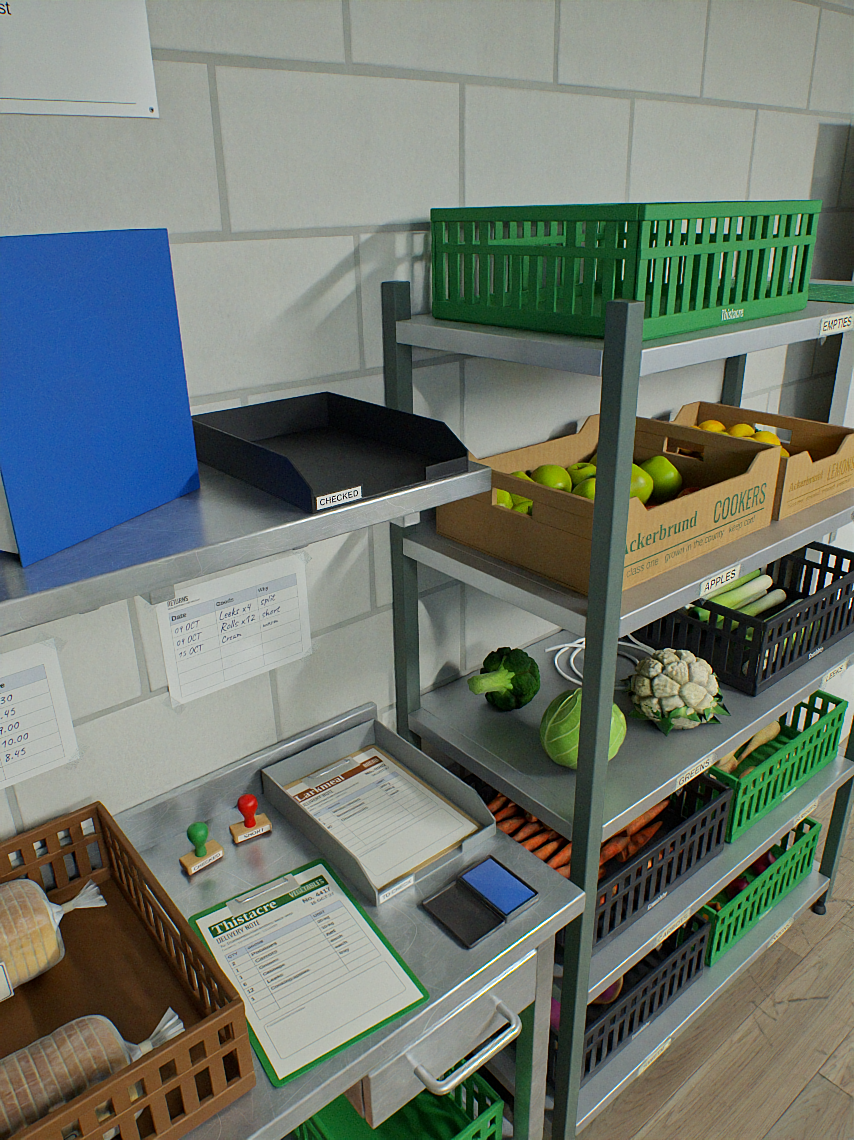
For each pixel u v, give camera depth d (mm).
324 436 1309
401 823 1419
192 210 1149
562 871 1655
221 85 1124
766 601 2008
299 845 1388
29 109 987
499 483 1358
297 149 1218
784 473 1510
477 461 1532
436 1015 1115
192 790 1411
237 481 1118
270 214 1222
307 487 983
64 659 1224
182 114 1103
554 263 1162
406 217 1372
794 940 2225
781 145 1970
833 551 1963
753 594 1948
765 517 1507
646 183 1712
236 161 1167
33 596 805
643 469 1600
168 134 1100
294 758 1519
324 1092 1009
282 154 1206
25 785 1241
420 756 1520
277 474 1033
